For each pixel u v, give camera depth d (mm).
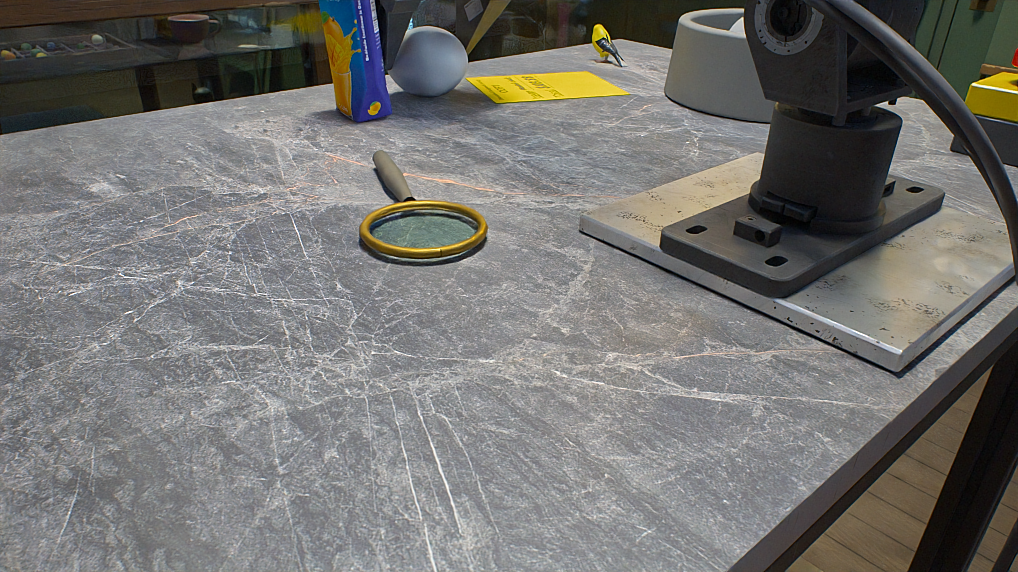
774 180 395
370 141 572
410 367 306
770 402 290
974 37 1815
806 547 310
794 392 297
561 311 349
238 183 487
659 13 1657
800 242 373
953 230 416
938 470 1510
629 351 320
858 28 304
